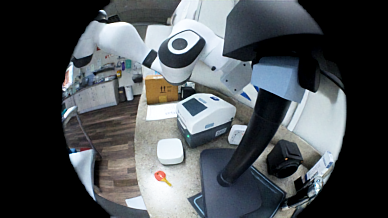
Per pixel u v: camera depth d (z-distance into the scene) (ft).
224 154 0.651
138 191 1.551
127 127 4.391
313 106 0.444
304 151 0.488
